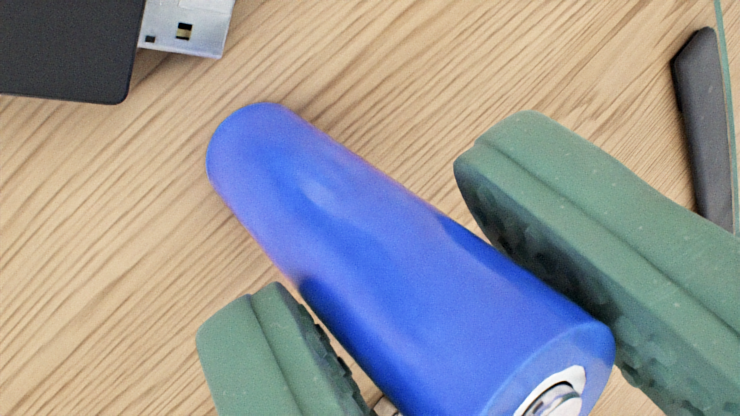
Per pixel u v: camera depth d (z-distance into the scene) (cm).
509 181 5.7
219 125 8.9
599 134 14.1
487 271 5.0
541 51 11.8
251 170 7.7
